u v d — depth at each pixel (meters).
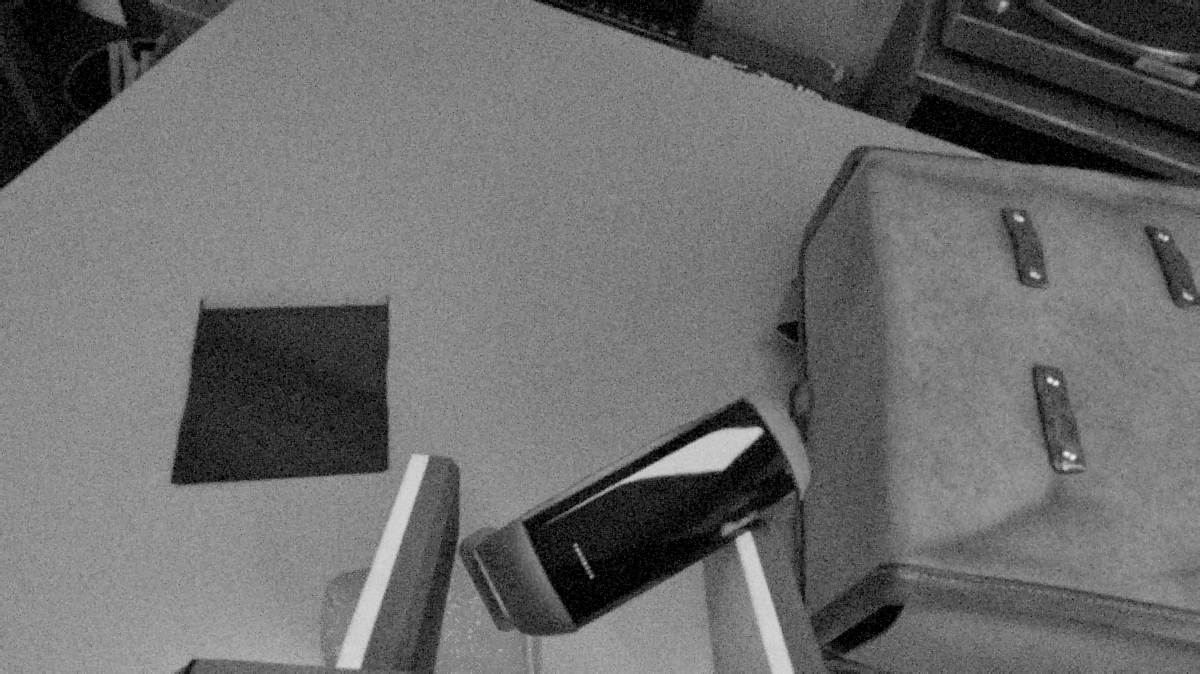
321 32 0.739
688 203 0.674
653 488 0.134
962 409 0.380
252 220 0.597
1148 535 0.342
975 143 1.049
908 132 0.776
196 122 0.648
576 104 0.729
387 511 0.481
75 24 1.855
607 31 0.803
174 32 1.204
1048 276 0.435
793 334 0.573
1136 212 0.477
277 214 0.604
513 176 0.663
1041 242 0.450
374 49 0.735
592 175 0.677
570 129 0.708
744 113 0.757
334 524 0.472
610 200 0.663
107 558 0.442
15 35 1.482
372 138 0.666
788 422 0.143
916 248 0.442
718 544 0.136
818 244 0.550
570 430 0.531
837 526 0.404
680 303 0.608
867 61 1.350
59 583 0.430
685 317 0.601
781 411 0.145
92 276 0.548
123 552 0.445
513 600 0.137
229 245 0.580
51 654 0.410
